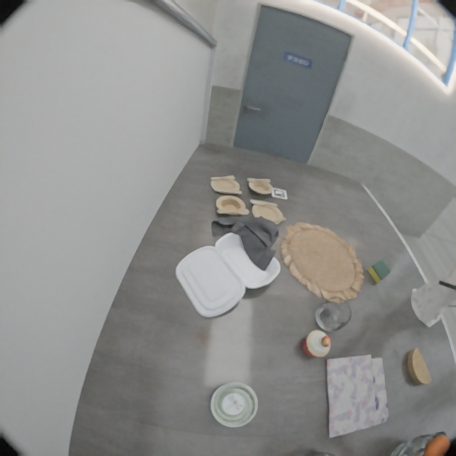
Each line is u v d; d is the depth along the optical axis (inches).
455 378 11.40
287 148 72.82
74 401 8.57
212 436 9.82
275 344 16.35
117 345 13.58
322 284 22.21
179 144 30.45
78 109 7.74
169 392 11.89
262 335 16.88
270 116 64.24
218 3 35.66
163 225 24.94
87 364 11.38
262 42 45.26
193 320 16.92
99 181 11.97
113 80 9.65
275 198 34.38
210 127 68.72
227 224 25.47
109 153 12.33
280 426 10.81
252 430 10.49
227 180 35.14
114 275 16.47
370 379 13.67
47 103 5.49
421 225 93.22
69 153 8.26
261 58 49.36
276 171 43.07
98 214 12.67
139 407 10.40
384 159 69.02
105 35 6.70
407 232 98.81
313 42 42.78
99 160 11.34
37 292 7.03
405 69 39.86
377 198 84.26
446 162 60.92
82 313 11.37
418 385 12.35
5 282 4.90
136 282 18.46
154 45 12.36
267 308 19.07
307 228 29.63
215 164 40.16
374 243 30.60
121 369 12.23
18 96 3.73
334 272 23.91
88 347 11.84
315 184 42.48
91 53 6.57
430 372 13.28
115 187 14.42
